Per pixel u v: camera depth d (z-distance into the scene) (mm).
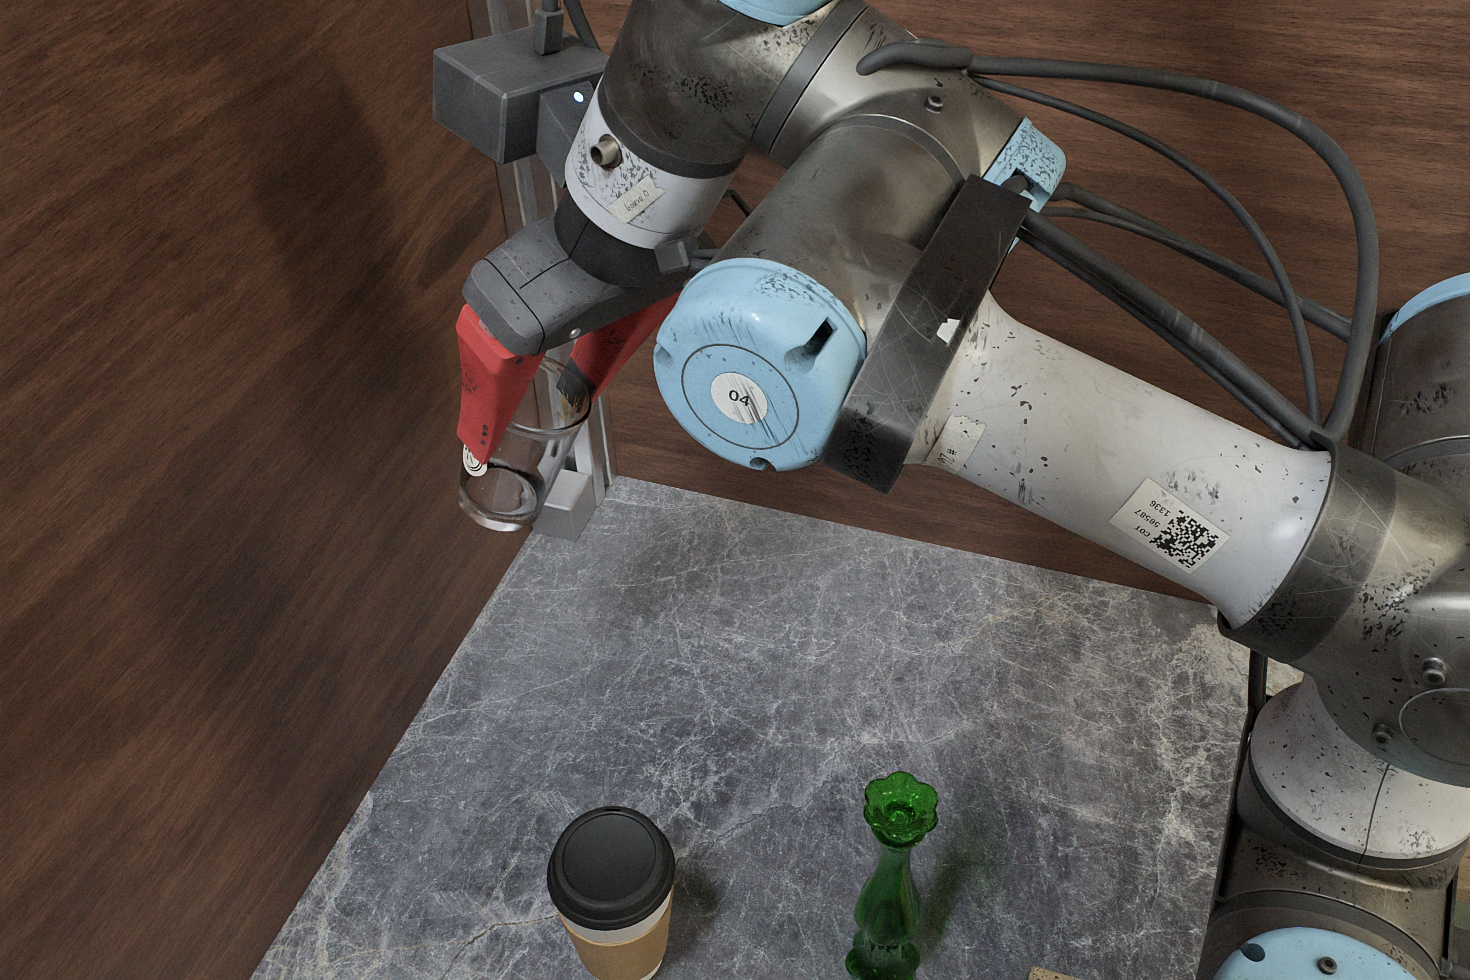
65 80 471
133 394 537
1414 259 688
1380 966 488
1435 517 343
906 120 416
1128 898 743
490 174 793
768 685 860
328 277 651
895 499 933
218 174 558
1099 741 821
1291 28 630
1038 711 839
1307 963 489
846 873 758
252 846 695
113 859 588
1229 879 556
